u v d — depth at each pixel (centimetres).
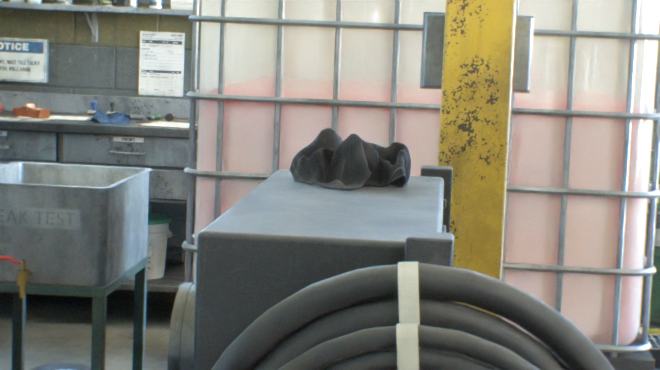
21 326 498.1
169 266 676.1
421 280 114.8
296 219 134.5
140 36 679.4
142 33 679.1
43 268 434.2
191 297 132.8
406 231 129.5
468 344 108.9
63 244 433.0
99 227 431.7
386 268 115.6
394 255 123.1
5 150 622.3
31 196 432.2
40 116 639.2
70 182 494.1
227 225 128.6
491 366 115.1
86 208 431.3
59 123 616.1
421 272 115.0
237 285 124.5
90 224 431.7
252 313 124.6
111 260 440.1
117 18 680.0
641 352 365.1
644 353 364.0
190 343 130.2
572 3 351.1
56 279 434.3
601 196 354.4
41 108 644.6
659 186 577.9
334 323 115.9
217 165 361.6
